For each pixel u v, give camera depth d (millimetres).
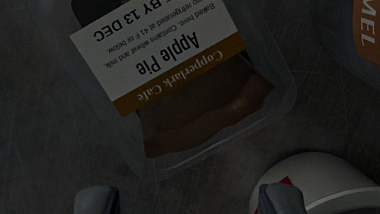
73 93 311
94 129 321
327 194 267
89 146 324
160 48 247
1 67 302
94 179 332
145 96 255
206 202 345
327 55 317
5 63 302
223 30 247
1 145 319
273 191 150
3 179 327
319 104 328
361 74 263
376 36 215
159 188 339
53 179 330
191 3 241
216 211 348
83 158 327
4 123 314
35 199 334
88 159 327
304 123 331
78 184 333
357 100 329
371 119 334
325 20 280
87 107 315
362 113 332
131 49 246
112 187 155
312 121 331
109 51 246
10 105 311
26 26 296
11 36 297
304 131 333
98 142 324
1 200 332
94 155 327
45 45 300
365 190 243
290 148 337
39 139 320
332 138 337
